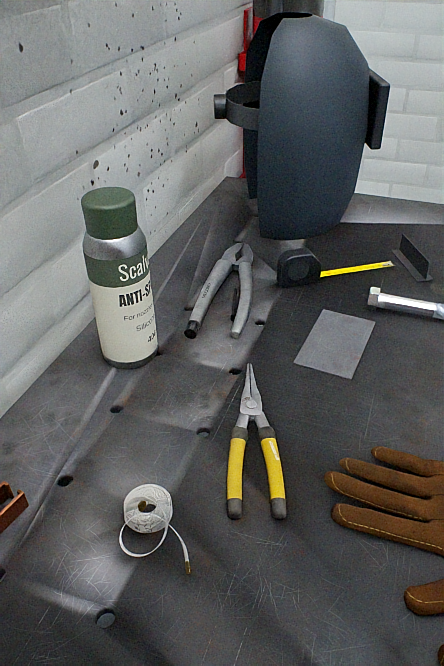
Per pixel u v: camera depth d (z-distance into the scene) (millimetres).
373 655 399
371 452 539
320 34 743
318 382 628
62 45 597
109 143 725
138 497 477
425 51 1851
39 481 523
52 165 621
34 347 660
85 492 513
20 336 629
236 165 1225
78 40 621
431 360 657
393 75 1925
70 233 681
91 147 687
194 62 917
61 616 423
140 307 605
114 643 407
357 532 477
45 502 505
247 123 804
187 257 855
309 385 624
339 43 754
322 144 786
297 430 571
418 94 1933
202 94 973
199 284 794
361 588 438
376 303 723
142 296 601
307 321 721
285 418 585
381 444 555
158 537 476
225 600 432
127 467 535
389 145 2063
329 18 1823
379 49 1894
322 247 876
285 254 762
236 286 789
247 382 611
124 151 763
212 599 433
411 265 826
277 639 408
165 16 797
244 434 551
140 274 585
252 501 503
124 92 732
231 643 407
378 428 572
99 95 680
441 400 604
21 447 557
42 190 616
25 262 611
